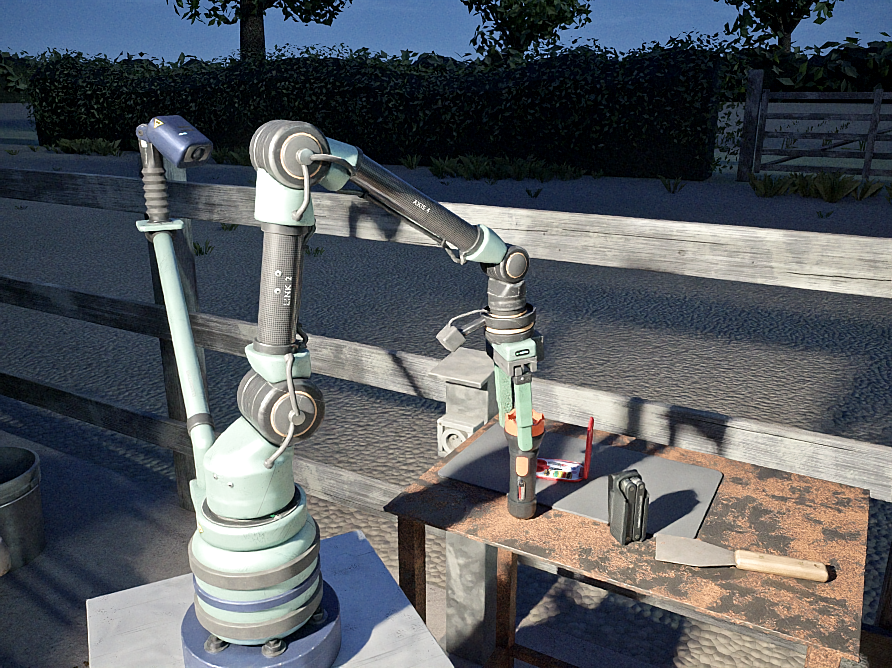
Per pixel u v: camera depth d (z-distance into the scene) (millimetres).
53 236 6895
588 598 1979
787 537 996
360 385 3410
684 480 1135
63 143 15892
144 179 1095
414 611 929
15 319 4392
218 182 10960
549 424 1333
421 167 13115
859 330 4195
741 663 1755
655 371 3581
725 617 848
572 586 2027
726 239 1329
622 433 1528
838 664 813
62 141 16084
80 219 7806
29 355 3795
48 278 5352
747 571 926
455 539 1666
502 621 1478
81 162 14012
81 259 5955
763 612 853
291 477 801
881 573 2082
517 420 959
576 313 4514
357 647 869
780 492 1108
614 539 991
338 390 3353
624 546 976
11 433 2931
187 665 812
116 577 2051
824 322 4340
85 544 2201
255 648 802
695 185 10628
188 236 2149
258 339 768
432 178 11468
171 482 2565
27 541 2094
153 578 2047
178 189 1978
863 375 3531
